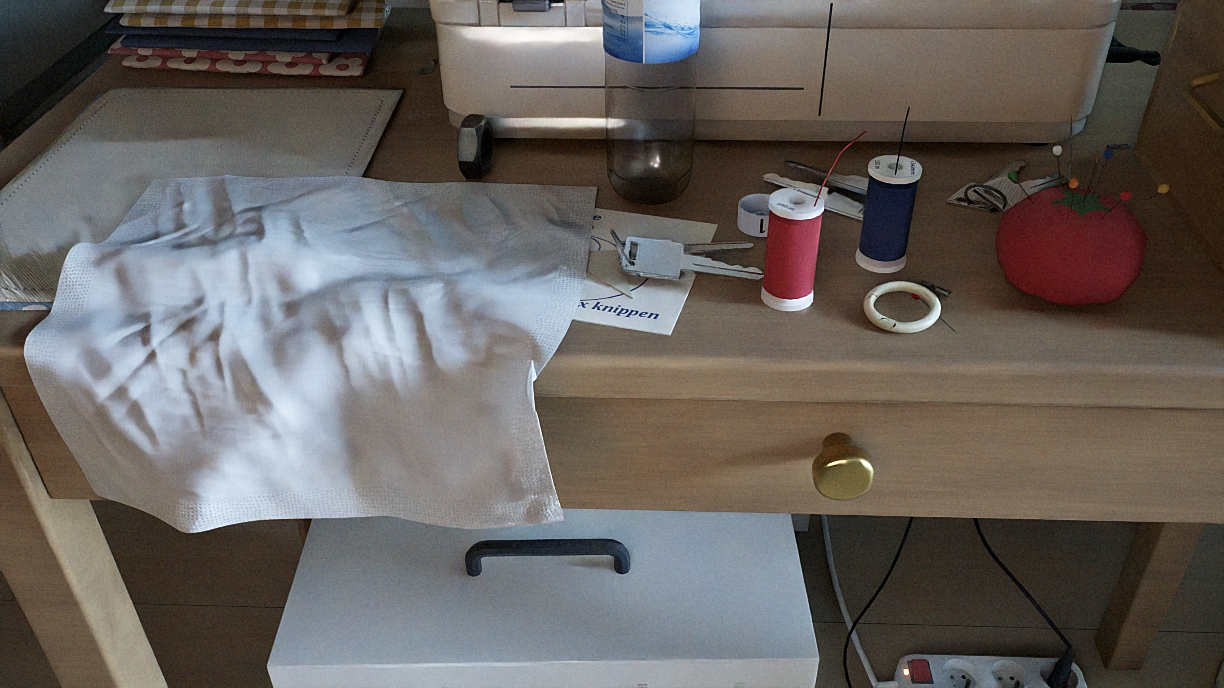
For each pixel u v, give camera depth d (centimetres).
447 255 53.6
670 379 47.1
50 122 67.8
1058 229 48.1
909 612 128.1
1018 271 49.5
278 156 62.5
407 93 71.1
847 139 62.9
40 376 48.1
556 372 47.2
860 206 57.0
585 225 55.9
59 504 59.3
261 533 139.8
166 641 125.7
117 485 50.9
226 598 130.9
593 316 49.3
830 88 60.8
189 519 48.6
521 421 45.3
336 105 68.5
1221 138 52.2
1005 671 117.9
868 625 126.6
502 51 60.3
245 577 133.6
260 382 46.9
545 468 45.7
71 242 54.6
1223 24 52.4
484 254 53.7
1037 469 53.7
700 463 54.4
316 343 47.5
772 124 62.5
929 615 127.7
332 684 86.2
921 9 57.9
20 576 60.7
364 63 73.4
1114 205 47.2
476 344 47.1
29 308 50.2
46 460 56.5
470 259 53.3
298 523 125.7
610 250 53.9
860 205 57.1
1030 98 60.6
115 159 62.4
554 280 51.6
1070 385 46.4
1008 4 57.5
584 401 52.3
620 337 48.0
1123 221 48.3
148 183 59.9
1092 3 57.4
